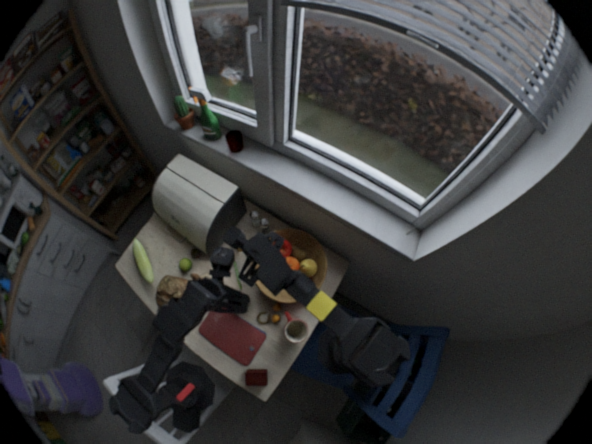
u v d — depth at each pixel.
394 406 0.954
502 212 0.267
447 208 0.486
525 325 0.400
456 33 0.161
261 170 0.690
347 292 1.285
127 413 0.194
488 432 0.264
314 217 0.724
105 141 1.004
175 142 0.889
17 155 0.353
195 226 0.699
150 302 0.679
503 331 0.528
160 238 0.803
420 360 1.080
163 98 0.700
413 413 0.386
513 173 0.249
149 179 1.676
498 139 0.267
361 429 0.934
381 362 0.285
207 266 0.769
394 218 0.639
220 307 0.403
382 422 0.446
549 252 0.212
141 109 0.795
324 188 0.672
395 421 0.415
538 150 0.176
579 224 0.119
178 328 0.276
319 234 0.813
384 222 0.630
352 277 1.001
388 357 0.288
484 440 0.244
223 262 0.407
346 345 0.304
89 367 0.930
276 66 0.437
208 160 0.840
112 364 1.016
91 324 1.125
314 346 0.903
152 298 0.687
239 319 0.684
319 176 0.693
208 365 0.819
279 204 0.798
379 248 0.640
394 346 0.293
